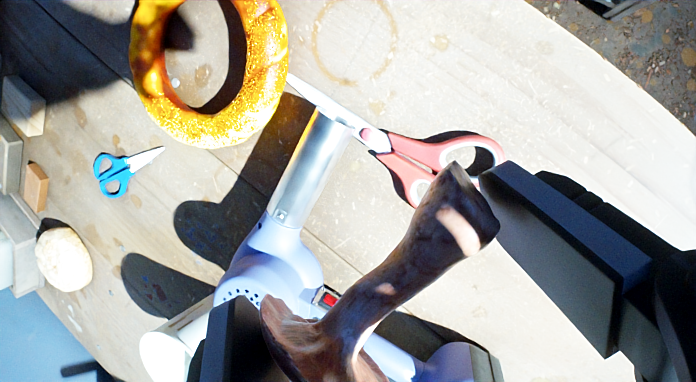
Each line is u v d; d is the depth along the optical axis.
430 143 0.266
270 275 0.264
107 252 0.460
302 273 0.289
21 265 0.489
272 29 0.259
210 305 0.364
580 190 0.061
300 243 0.304
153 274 0.436
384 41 0.263
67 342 0.597
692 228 0.223
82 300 0.527
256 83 0.274
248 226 0.358
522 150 0.252
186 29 0.319
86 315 0.536
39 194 0.467
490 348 0.304
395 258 0.070
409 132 0.276
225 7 0.299
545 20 0.223
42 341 0.568
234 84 0.317
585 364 0.278
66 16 0.372
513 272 0.279
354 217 0.314
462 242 0.063
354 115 0.282
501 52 0.239
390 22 0.258
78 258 0.456
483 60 0.244
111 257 0.460
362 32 0.267
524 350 0.294
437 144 0.262
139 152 0.384
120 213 0.425
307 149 0.260
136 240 0.429
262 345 0.073
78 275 0.460
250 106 0.283
